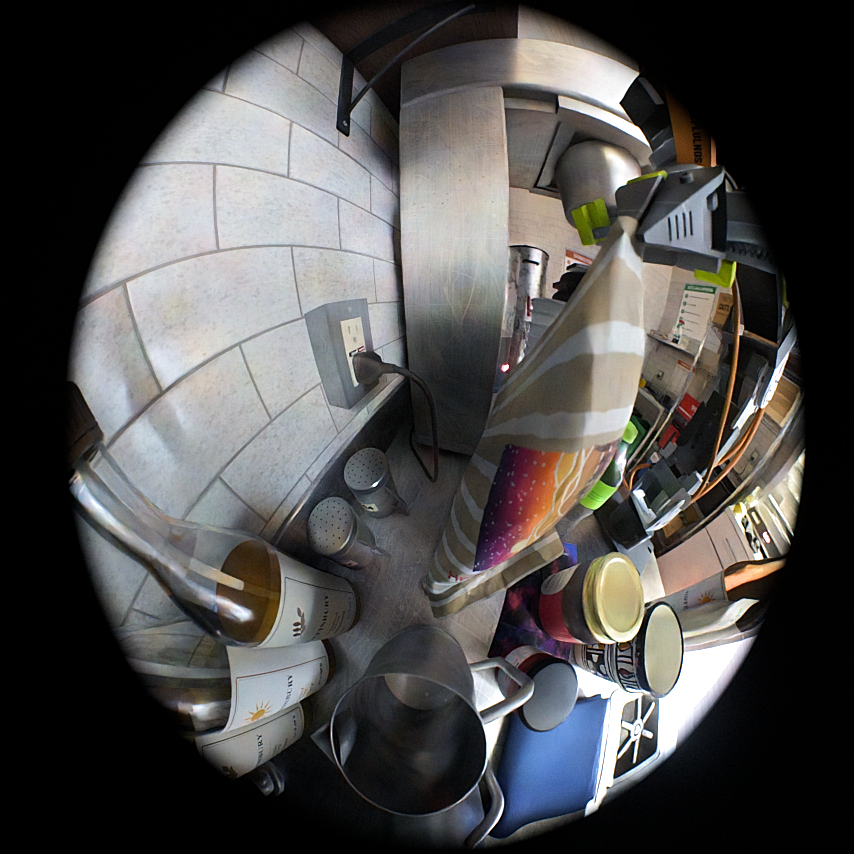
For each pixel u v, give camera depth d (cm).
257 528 8.6
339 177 6.8
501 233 11.2
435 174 8.3
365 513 23.9
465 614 13.0
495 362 20.6
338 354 14.4
